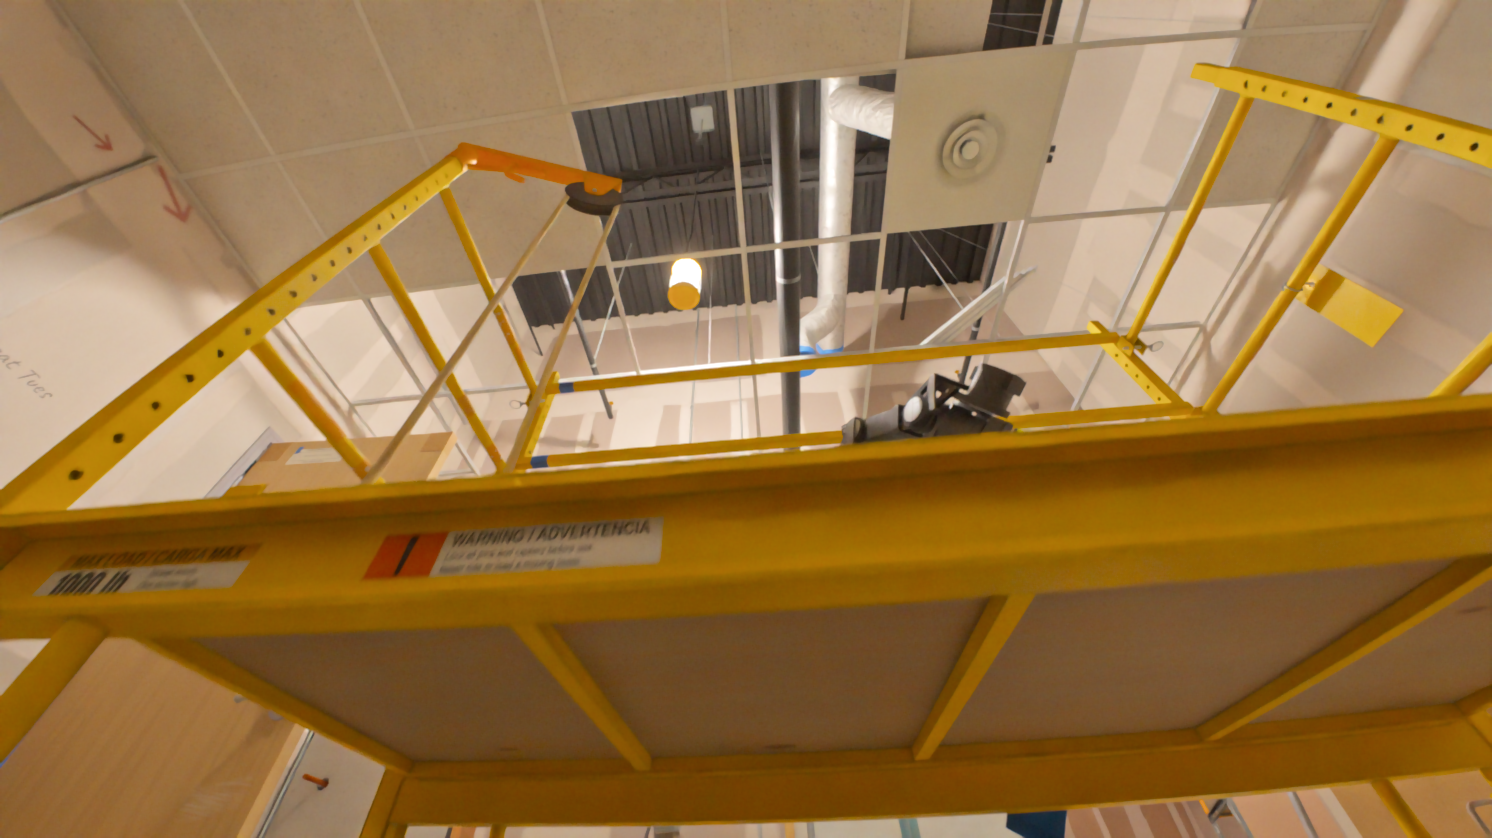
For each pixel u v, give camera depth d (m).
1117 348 1.464
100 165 1.650
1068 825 7.455
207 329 0.617
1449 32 1.380
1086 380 2.661
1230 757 0.732
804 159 4.004
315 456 2.155
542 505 0.379
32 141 1.464
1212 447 0.341
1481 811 1.317
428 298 3.507
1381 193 1.625
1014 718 0.692
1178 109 2.417
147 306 1.786
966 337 4.158
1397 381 1.636
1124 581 0.280
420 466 2.056
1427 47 1.441
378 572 0.349
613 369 4.398
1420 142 0.722
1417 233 1.537
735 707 0.649
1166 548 0.260
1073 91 3.187
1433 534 0.253
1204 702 0.667
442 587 0.295
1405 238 1.572
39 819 1.188
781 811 0.758
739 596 0.288
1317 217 1.843
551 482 0.348
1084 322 3.322
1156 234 2.094
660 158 4.067
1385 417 0.305
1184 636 0.521
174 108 1.744
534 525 0.365
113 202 1.688
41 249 1.484
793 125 1.901
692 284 2.473
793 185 2.050
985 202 2.015
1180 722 0.724
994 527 0.321
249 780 1.241
